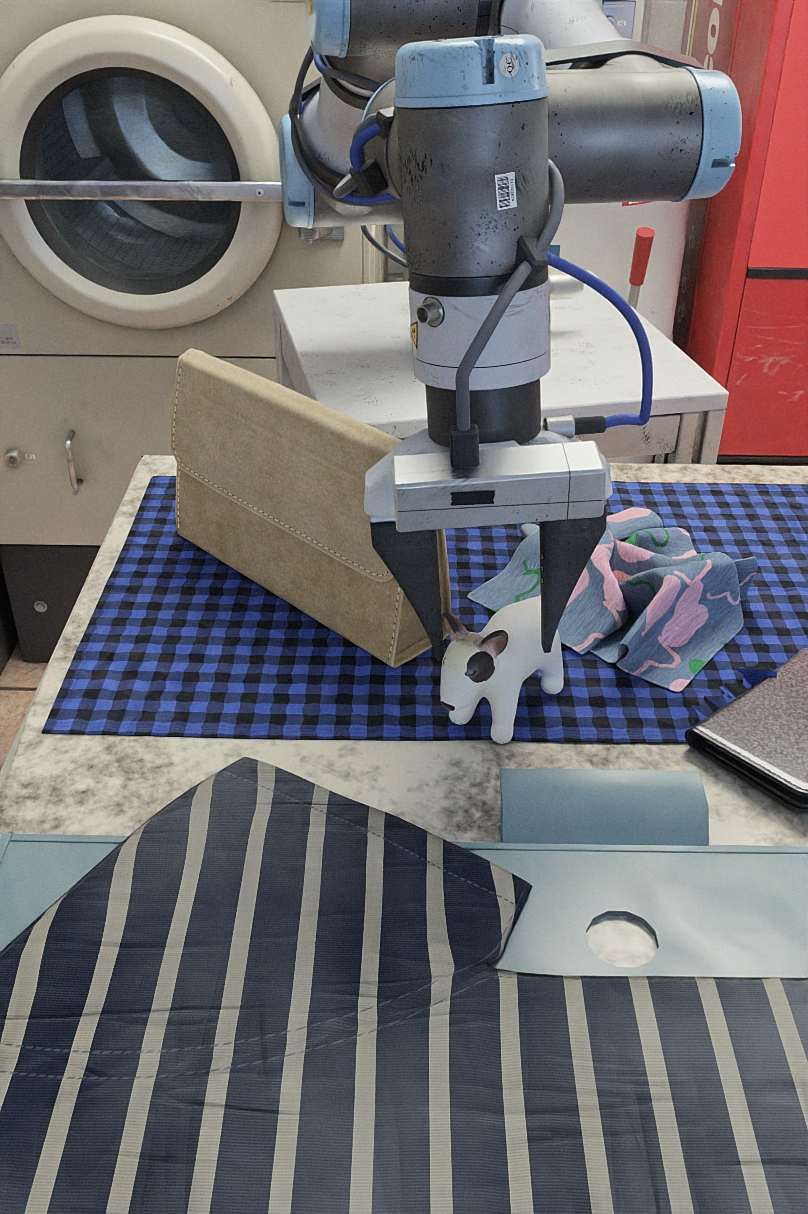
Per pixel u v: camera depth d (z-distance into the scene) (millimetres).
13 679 2060
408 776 582
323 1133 411
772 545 775
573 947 488
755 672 639
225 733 606
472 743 604
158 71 1466
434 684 644
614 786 549
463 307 476
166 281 1643
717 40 2098
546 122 462
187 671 651
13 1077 427
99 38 1442
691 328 2287
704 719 601
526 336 487
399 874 513
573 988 467
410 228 478
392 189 530
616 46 563
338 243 1641
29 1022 448
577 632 674
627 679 649
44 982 464
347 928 488
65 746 598
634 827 539
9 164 1531
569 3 627
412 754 596
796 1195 393
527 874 523
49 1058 434
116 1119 414
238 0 1462
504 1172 399
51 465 1852
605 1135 411
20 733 612
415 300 492
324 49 690
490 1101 422
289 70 1510
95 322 1713
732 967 480
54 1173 397
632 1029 450
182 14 1472
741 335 2066
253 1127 412
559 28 614
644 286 2026
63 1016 450
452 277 473
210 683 642
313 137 853
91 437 1823
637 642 634
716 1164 402
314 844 527
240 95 1484
